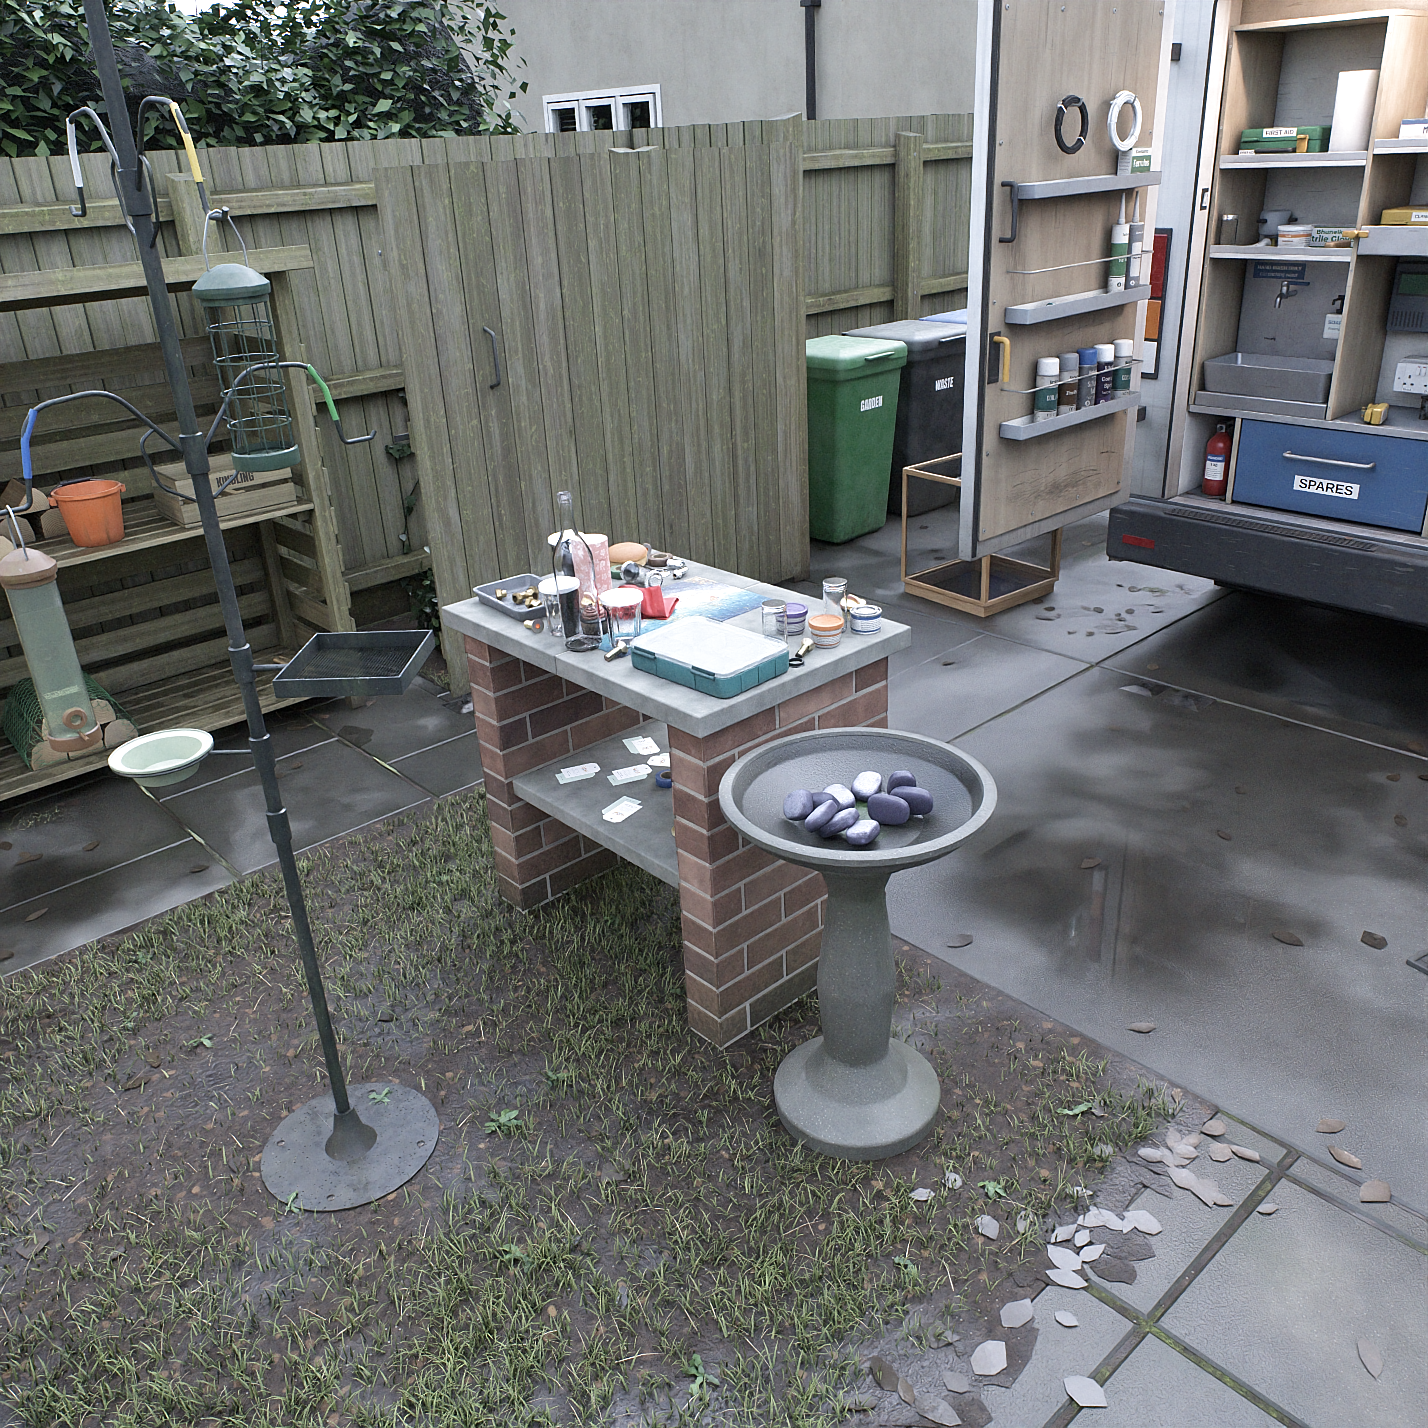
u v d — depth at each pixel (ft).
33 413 5.541
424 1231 7.288
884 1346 6.451
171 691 14.032
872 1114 7.660
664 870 8.506
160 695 13.942
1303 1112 7.798
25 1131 8.215
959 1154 7.627
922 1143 7.725
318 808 12.106
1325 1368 6.211
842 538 18.852
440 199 12.090
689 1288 6.776
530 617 8.965
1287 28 12.143
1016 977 9.170
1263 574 13.070
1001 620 15.752
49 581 5.708
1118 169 11.774
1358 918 9.624
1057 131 10.853
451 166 12.071
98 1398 6.401
